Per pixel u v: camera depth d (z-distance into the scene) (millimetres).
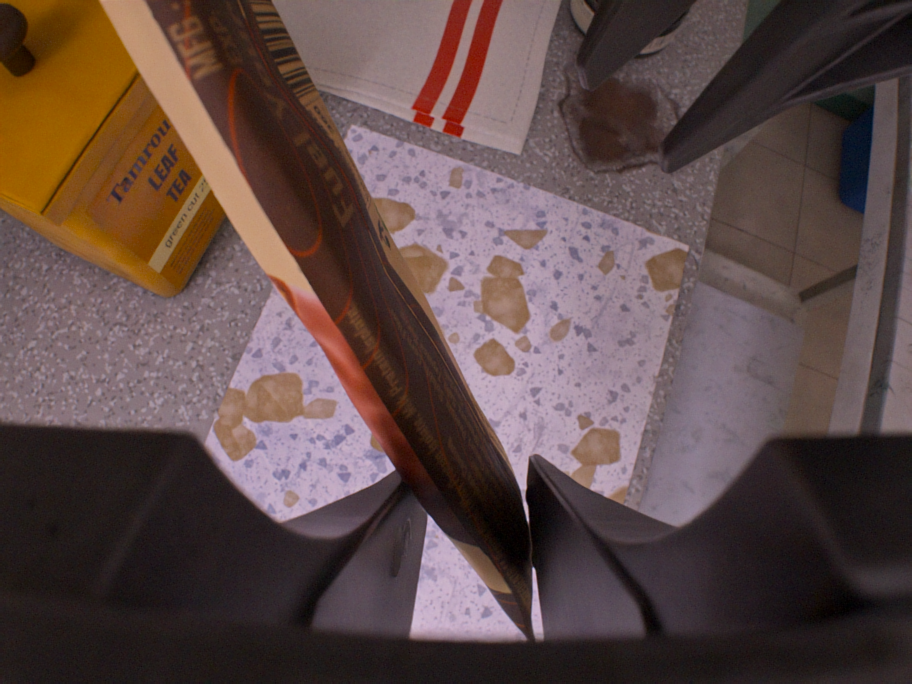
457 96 354
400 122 349
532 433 308
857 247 1391
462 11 372
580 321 325
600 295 330
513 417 309
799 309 1089
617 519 79
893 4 70
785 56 74
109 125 195
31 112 188
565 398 314
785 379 943
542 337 321
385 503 89
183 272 301
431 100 351
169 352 305
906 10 70
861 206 1388
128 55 197
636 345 324
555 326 323
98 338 303
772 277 1345
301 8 364
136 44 64
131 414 295
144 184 236
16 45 174
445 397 110
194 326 309
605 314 328
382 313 94
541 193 343
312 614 51
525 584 124
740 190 1398
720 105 84
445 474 104
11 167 183
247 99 72
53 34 197
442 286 324
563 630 91
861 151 1351
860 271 355
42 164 184
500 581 121
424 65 359
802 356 1301
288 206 77
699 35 388
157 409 297
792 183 1419
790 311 1086
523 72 362
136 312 308
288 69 98
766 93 88
